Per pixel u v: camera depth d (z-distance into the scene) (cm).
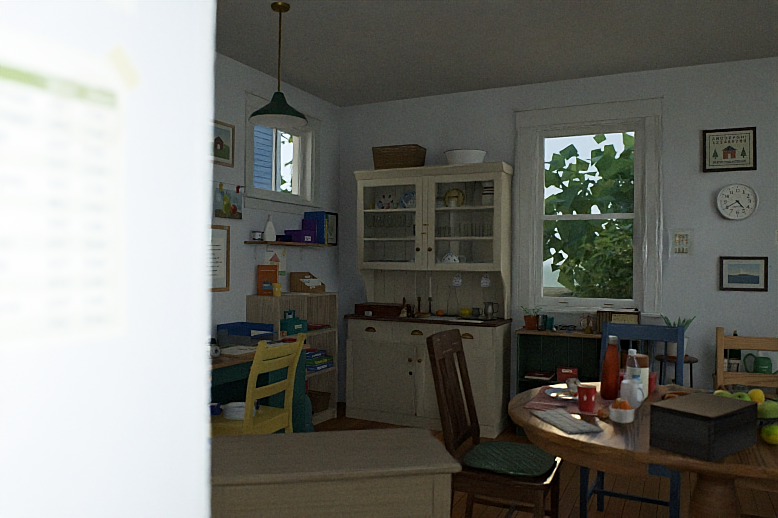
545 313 461.6
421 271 509.7
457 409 259.9
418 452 169.5
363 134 538.5
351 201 543.5
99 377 44.6
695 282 415.2
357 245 505.6
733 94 404.8
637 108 431.6
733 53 389.5
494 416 435.9
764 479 182.6
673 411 172.1
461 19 345.3
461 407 266.1
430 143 508.6
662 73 425.8
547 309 458.2
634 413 218.1
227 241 412.0
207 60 54.6
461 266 463.2
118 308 45.9
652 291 426.4
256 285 443.5
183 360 52.3
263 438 181.1
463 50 397.0
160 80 49.7
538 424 203.3
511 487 229.7
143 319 48.3
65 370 42.0
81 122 42.9
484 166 452.9
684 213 418.8
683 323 407.8
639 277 434.8
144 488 48.3
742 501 315.4
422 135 512.1
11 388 38.4
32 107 39.5
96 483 44.2
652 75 428.9
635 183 442.9
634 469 179.6
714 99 410.2
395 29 361.9
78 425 42.9
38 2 39.8
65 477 41.9
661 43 375.9
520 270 470.6
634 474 179.6
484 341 439.6
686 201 418.3
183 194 52.2
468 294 490.4
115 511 45.8
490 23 350.5
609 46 383.9
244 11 336.0
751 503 312.5
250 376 297.6
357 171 502.0
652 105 426.9
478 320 452.3
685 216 418.5
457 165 461.5
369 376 482.2
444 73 446.9
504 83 469.9
